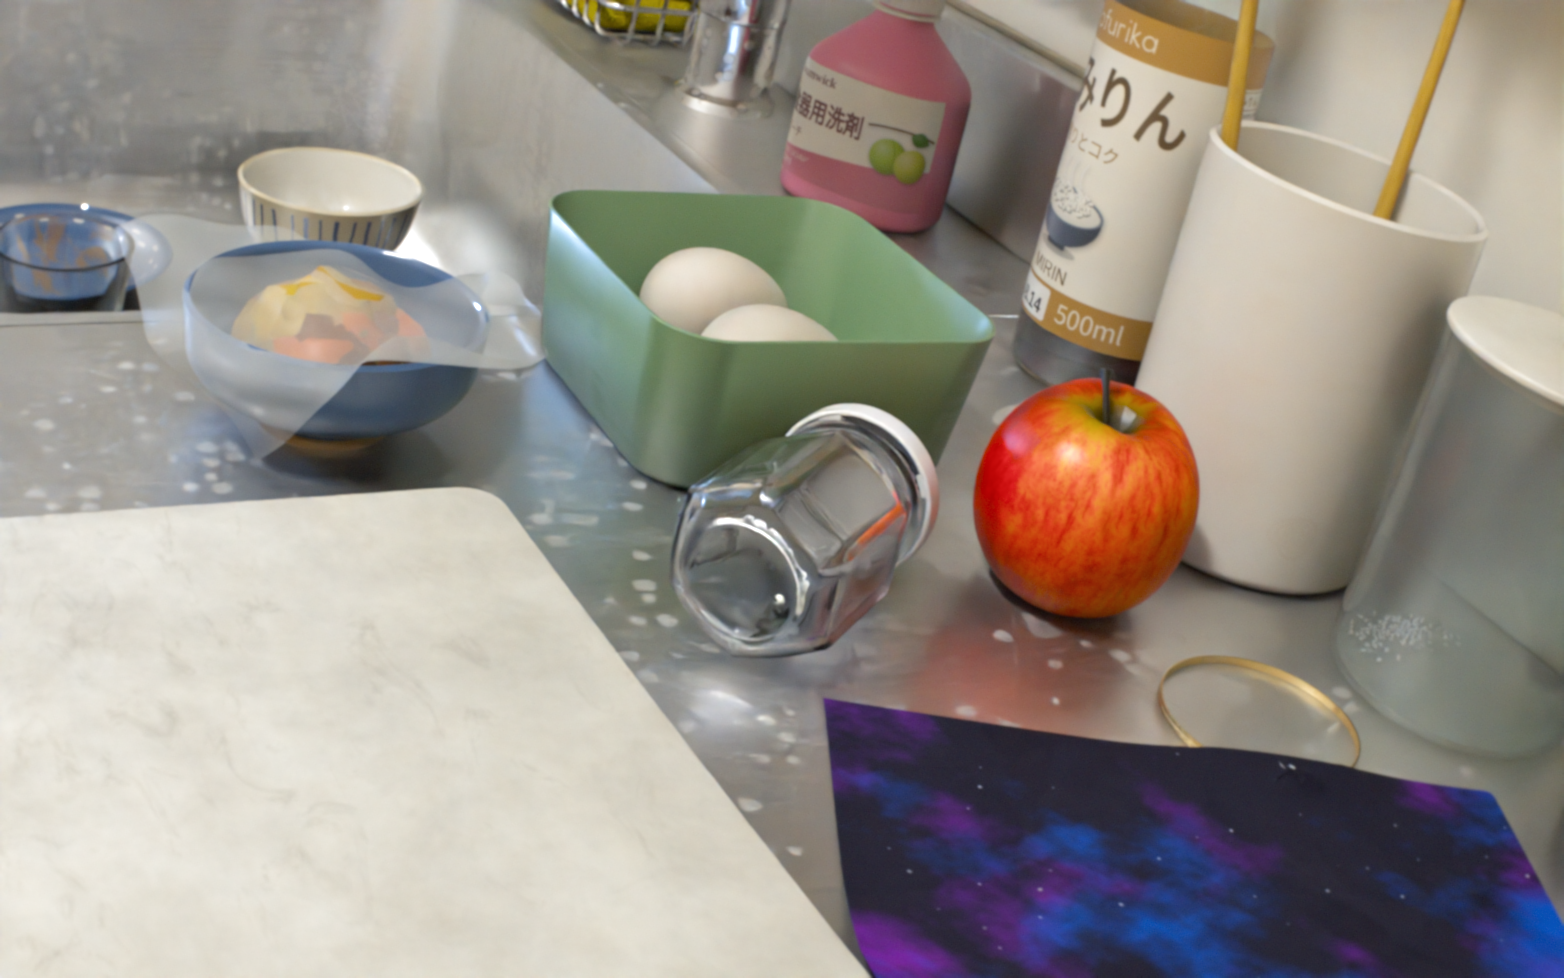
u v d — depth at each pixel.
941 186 0.856
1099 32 0.684
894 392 0.594
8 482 0.495
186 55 1.086
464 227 1.126
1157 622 0.575
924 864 0.439
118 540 0.460
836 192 0.849
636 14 1.043
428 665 0.445
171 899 0.350
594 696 0.450
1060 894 0.439
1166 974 0.418
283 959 0.343
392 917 0.363
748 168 0.896
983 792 0.472
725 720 0.477
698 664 0.497
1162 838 0.469
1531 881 0.483
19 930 0.329
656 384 0.565
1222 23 0.711
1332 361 0.568
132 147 1.096
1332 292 0.559
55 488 0.499
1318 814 0.493
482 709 0.434
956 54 0.897
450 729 0.424
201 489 0.518
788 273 0.700
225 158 1.132
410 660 0.445
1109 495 0.531
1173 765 0.501
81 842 0.357
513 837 0.395
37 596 0.429
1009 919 0.427
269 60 1.116
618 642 0.498
